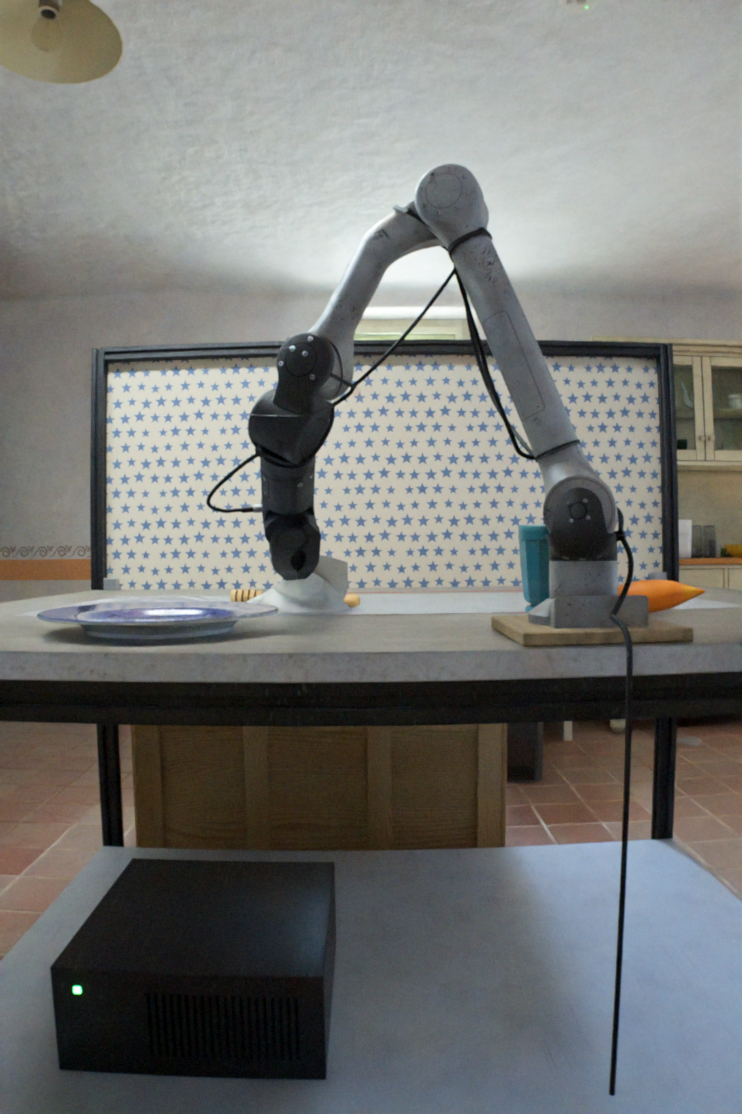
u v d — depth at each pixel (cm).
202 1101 78.6
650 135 229.8
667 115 217.5
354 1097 79.7
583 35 181.6
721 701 58.9
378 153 245.9
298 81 203.4
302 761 169.6
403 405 160.9
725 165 246.6
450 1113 76.7
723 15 170.6
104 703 60.0
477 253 67.8
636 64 192.9
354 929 121.0
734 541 382.4
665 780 156.8
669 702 59.0
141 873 110.8
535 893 132.8
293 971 83.7
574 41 184.2
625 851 54.7
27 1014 93.8
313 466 81.5
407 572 160.9
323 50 189.3
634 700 59.5
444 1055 87.1
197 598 126.8
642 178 259.5
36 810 237.6
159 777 168.5
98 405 158.7
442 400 160.8
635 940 113.5
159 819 168.5
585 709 59.0
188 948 88.6
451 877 141.4
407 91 209.1
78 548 385.0
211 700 59.9
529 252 334.0
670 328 383.8
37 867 191.8
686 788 253.4
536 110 218.1
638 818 226.7
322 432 77.8
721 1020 90.7
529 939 115.9
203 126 225.6
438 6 171.9
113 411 161.0
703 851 197.6
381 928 121.3
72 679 58.1
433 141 237.9
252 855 153.1
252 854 153.7
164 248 323.5
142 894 103.5
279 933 93.0
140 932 92.2
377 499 160.9
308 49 188.7
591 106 214.8
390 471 160.9
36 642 63.9
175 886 106.6
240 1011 82.6
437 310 390.0
